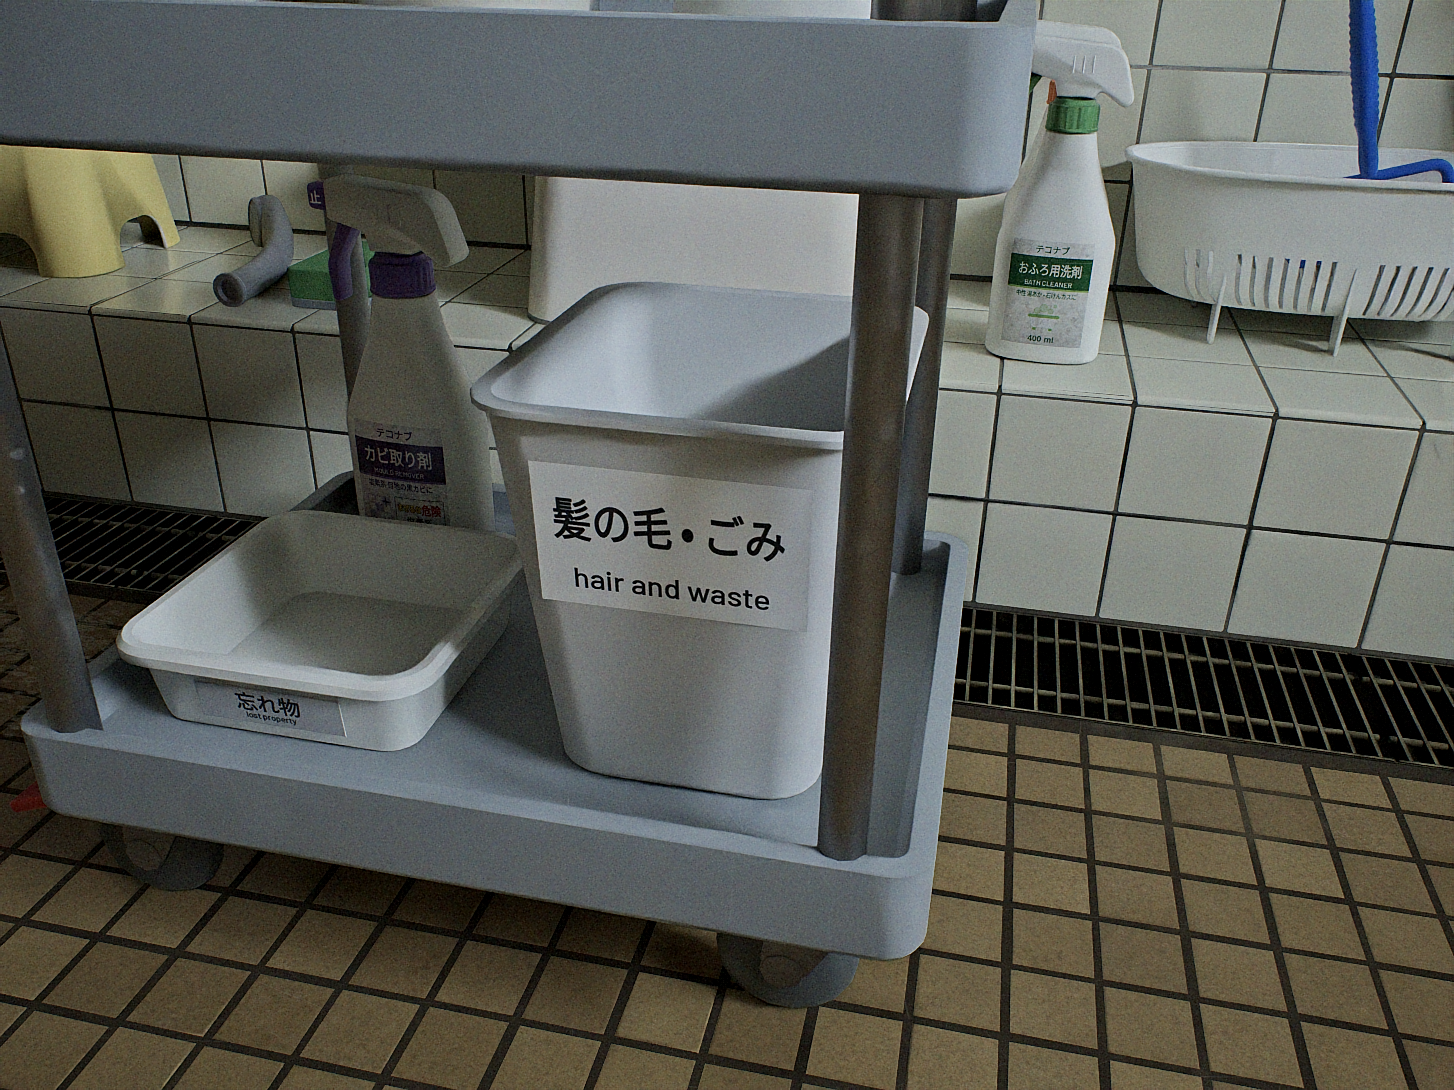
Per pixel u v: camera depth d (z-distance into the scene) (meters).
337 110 0.414
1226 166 1.077
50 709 0.582
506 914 0.688
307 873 0.715
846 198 0.961
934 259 0.701
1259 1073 0.599
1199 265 0.999
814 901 0.521
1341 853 0.745
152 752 0.574
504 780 0.594
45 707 0.584
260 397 1.084
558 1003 0.631
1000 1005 0.636
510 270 1.206
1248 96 1.071
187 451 1.128
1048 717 0.872
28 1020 0.616
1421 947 0.676
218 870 0.717
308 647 0.698
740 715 0.554
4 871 0.713
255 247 1.277
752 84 0.380
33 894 0.696
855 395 0.423
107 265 1.177
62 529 1.127
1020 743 0.843
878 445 0.428
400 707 0.597
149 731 0.626
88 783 0.592
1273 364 0.979
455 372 0.751
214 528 1.131
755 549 0.504
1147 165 0.986
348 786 0.554
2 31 0.428
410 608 0.740
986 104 0.369
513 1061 0.598
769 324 0.658
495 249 1.279
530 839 0.542
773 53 0.374
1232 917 0.695
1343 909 0.702
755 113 0.383
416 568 0.736
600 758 0.589
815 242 0.976
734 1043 0.610
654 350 0.677
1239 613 0.966
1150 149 1.059
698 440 0.482
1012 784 0.803
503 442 0.508
